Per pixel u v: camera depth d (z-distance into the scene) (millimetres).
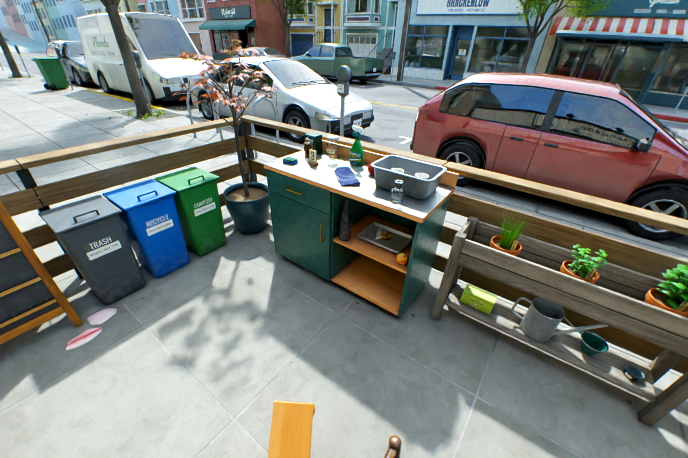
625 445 1411
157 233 2148
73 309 1860
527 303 1997
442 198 1719
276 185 2122
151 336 1860
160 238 2182
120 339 1832
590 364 1611
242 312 2055
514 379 1698
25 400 1492
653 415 1450
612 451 1389
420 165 1835
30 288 1684
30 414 1437
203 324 1956
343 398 1579
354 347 1850
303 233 2179
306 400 1564
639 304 1290
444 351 1845
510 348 1877
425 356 1811
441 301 1960
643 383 1520
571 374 1732
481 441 1420
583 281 1400
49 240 2008
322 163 2143
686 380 1303
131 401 1519
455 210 2019
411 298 2051
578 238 1646
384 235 2057
